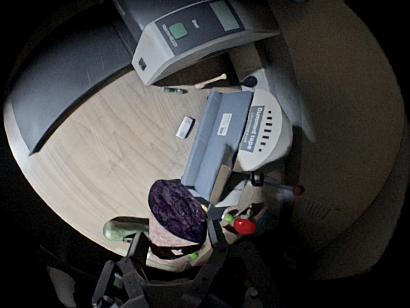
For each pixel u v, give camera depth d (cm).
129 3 8.7
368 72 8.4
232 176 29.4
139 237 11.0
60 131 16.6
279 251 161.8
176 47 13.0
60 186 17.7
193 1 10.1
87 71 16.9
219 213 34.6
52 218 60.1
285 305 128.4
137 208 30.7
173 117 32.0
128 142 26.8
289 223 85.2
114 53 19.1
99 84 19.4
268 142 22.6
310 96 29.5
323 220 50.7
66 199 18.7
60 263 16.8
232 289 219.1
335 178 35.4
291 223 82.7
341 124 25.0
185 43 12.8
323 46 16.1
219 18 11.0
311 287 133.5
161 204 10.7
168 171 34.3
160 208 10.3
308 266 61.0
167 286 5.6
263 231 75.2
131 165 28.1
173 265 43.6
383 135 11.1
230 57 35.1
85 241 84.1
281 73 32.3
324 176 40.1
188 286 5.6
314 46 18.3
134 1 8.7
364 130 18.0
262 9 12.3
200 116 36.5
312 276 37.1
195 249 10.2
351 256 13.9
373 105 11.8
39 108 11.4
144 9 10.1
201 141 34.9
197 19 11.0
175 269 44.9
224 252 7.9
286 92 35.5
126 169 27.6
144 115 27.6
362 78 11.5
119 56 20.0
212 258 7.6
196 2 10.2
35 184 12.5
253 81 33.9
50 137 15.1
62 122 16.5
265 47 29.6
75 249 74.3
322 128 31.9
